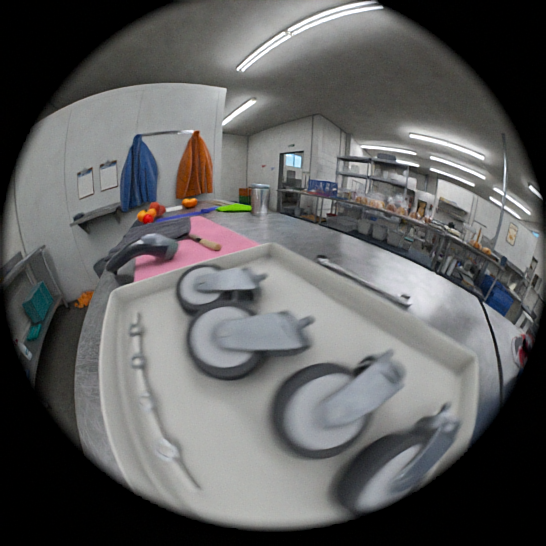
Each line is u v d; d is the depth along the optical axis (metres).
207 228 0.482
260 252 0.294
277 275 0.257
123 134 0.754
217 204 0.966
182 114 1.082
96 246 0.999
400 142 3.036
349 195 2.884
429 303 0.183
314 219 3.123
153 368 0.093
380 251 0.390
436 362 0.085
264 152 5.058
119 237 1.204
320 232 0.502
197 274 0.177
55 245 0.506
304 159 3.900
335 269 0.289
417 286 0.233
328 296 0.212
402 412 0.055
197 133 1.293
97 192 0.825
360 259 0.335
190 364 0.109
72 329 0.513
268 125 4.202
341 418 0.051
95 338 0.089
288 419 0.055
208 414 0.071
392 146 3.654
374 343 0.134
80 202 0.689
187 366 0.106
